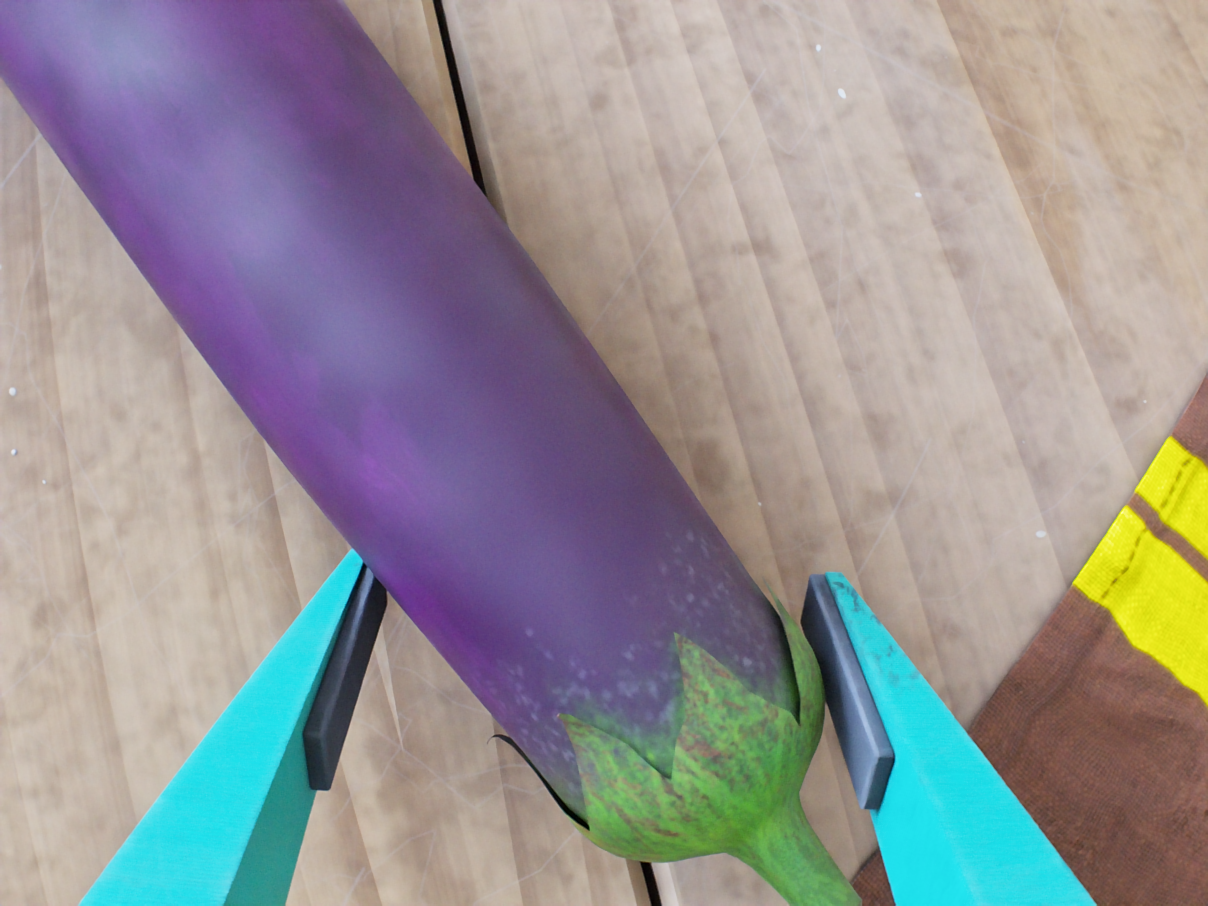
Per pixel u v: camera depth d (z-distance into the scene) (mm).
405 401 94
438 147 110
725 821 91
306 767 85
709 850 95
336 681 90
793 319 143
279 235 97
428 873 122
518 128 146
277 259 97
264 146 98
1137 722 133
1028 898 67
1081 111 157
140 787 121
